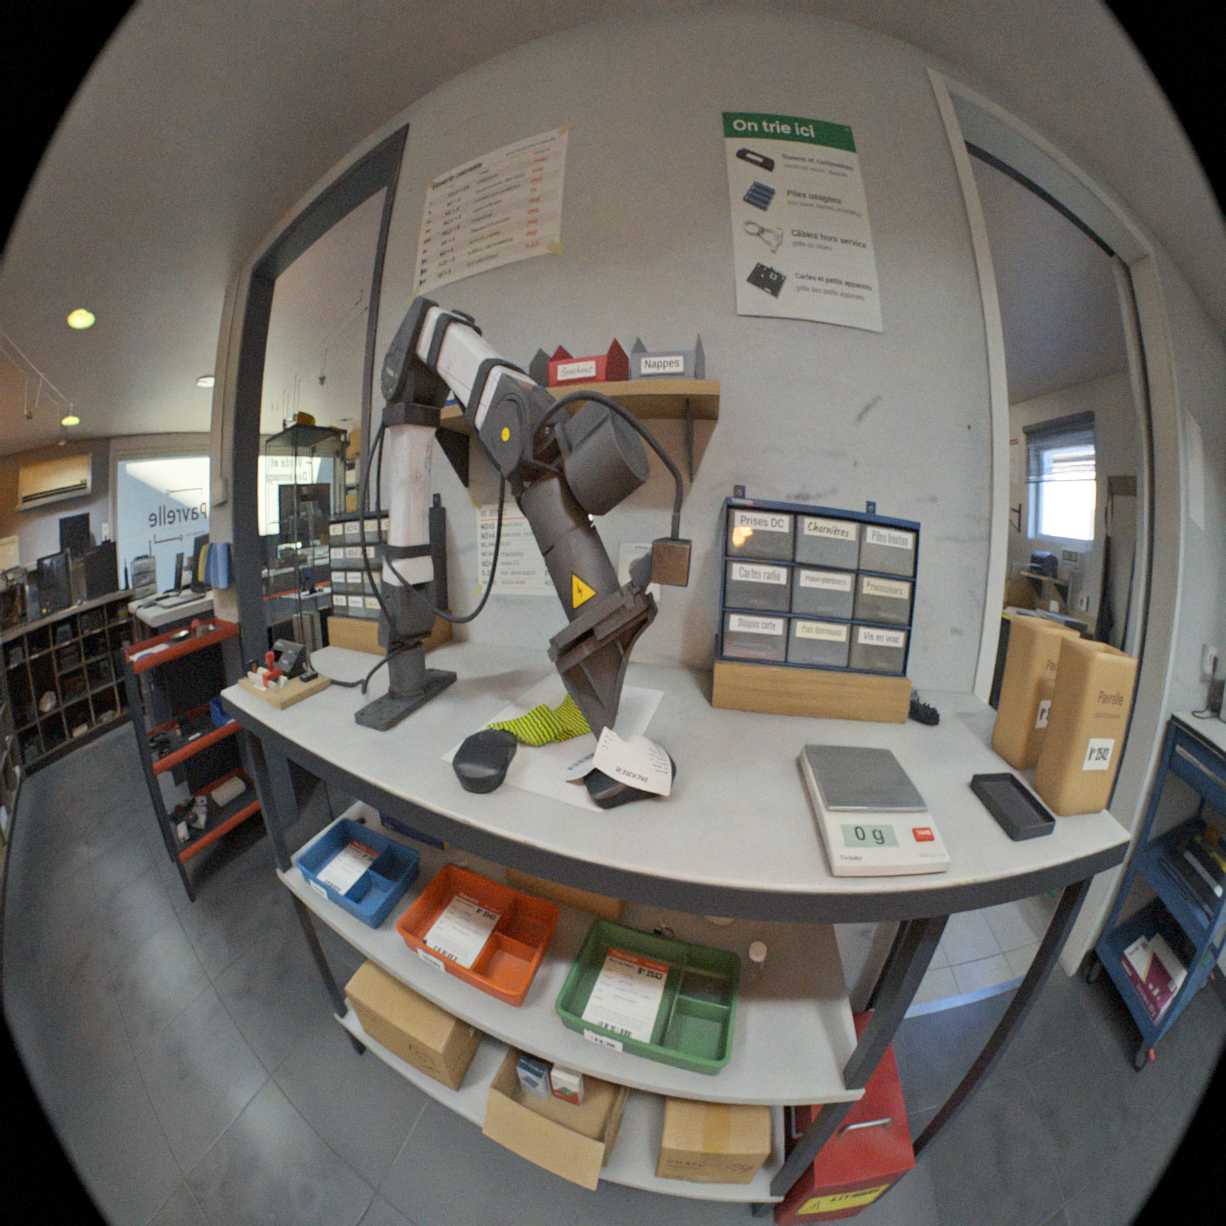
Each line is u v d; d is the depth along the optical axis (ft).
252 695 1.658
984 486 1.780
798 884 0.902
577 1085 1.996
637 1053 1.391
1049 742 0.929
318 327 5.906
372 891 2.044
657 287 2.135
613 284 2.194
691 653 2.469
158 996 1.375
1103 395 3.038
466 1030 2.240
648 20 1.647
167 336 3.173
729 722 1.784
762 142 1.743
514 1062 2.127
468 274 2.393
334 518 2.442
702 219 1.978
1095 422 3.453
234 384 3.408
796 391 2.049
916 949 0.933
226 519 3.796
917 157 1.427
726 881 0.944
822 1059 1.263
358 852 2.301
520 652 2.654
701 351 1.942
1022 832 0.787
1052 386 4.549
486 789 1.237
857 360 1.909
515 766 1.408
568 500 1.136
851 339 1.894
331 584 2.562
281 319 5.019
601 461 1.010
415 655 1.774
